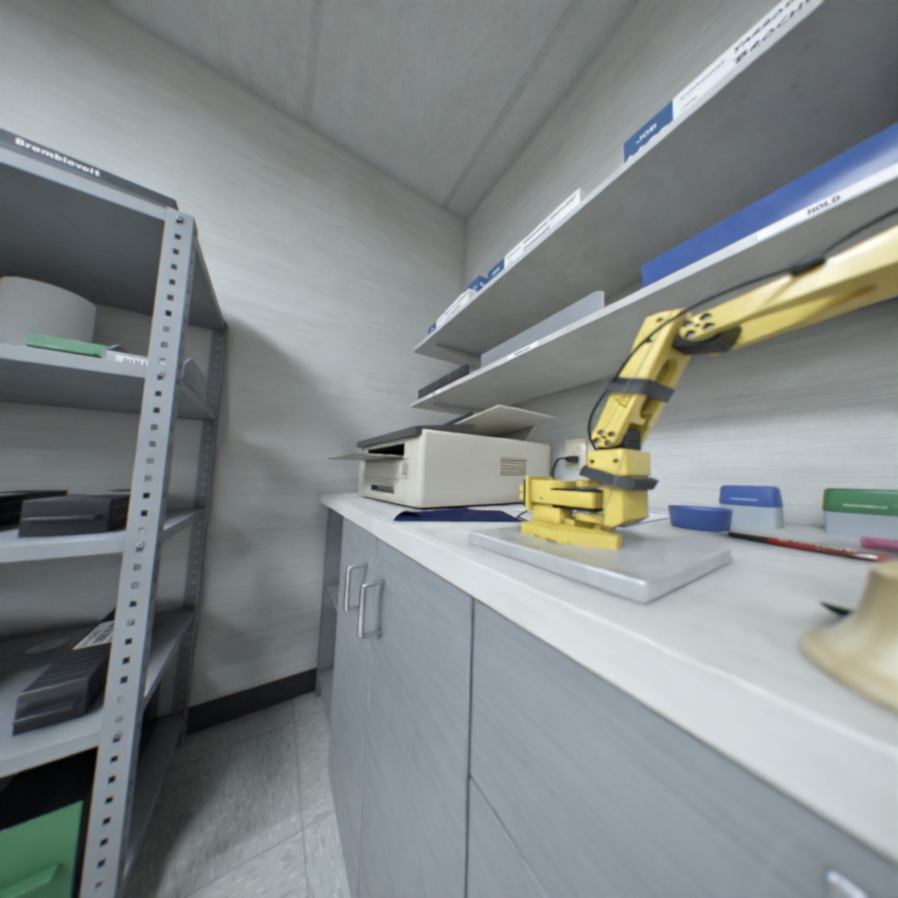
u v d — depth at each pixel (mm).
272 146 1006
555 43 858
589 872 149
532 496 319
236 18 823
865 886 83
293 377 1003
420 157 1174
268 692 914
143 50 838
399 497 639
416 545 330
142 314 807
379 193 1215
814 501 464
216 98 926
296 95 988
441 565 280
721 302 426
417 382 1265
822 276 153
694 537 357
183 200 868
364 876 416
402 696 352
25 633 673
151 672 553
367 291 1164
